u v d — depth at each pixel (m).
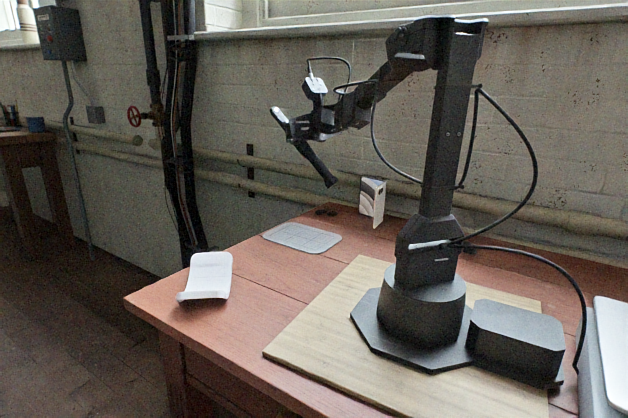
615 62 0.796
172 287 0.675
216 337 0.548
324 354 0.509
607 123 0.831
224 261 0.712
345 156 1.232
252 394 0.573
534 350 0.464
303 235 0.914
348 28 1.059
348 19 1.301
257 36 1.247
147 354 1.540
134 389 1.366
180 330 0.561
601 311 0.497
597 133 0.846
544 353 0.459
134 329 1.690
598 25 0.795
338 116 0.752
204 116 1.560
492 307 0.537
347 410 0.433
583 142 0.865
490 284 0.719
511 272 0.769
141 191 1.998
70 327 1.691
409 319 0.515
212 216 1.715
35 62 2.268
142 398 1.329
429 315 0.502
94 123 1.984
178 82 1.479
